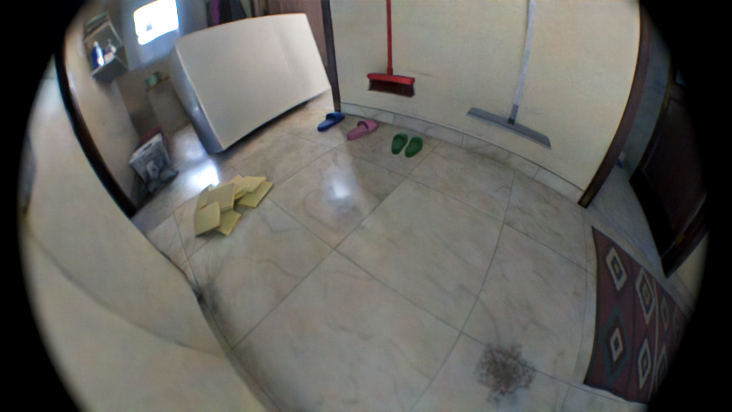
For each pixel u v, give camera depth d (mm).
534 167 741
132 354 87
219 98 882
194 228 649
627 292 289
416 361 372
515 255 526
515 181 766
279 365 372
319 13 1427
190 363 183
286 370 364
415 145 934
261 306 477
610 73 240
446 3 532
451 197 718
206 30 641
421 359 374
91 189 135
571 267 452
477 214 653
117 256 163
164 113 1612
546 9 286
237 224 688
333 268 555
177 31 1223
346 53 1019
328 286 518
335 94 1283
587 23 192
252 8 1082
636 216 507
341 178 828
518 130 633
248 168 953
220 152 1150
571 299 381
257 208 740
